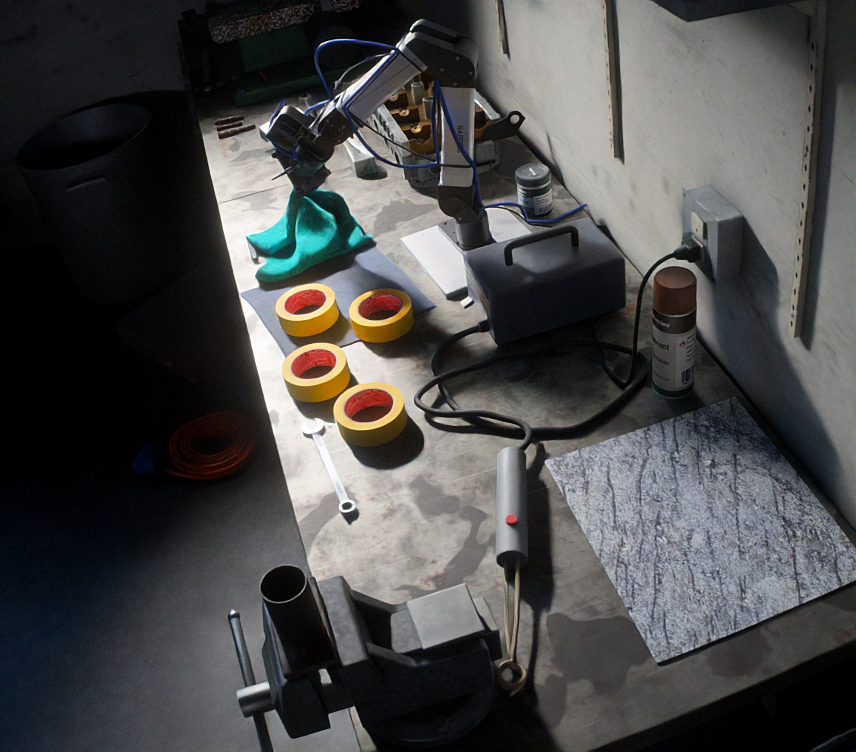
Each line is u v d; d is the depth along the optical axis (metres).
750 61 1.171
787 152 1.155
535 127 2.111
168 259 3.597
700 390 1.481
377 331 1.673
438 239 1.895
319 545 1.351
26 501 2.792
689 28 1.298
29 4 3.413
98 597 2.465
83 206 3.269
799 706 1.553
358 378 1.624
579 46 1.716
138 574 2.513
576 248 1.633
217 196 2.206
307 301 1.800
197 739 2.095
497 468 1.382
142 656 2.299
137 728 2.134
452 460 1.444
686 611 1.170
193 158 3.983
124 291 3.530
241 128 2.457
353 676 0.997
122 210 3.338
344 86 2.307
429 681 1.065
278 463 2.775
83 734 2.133
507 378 1.570
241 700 1.062
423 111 2.200
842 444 1.220
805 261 1.180
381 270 1.863
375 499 1.405
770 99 1.154
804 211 1.137
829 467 1.270
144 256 3.490
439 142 2.038
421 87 2.214
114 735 2.124
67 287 3.717
